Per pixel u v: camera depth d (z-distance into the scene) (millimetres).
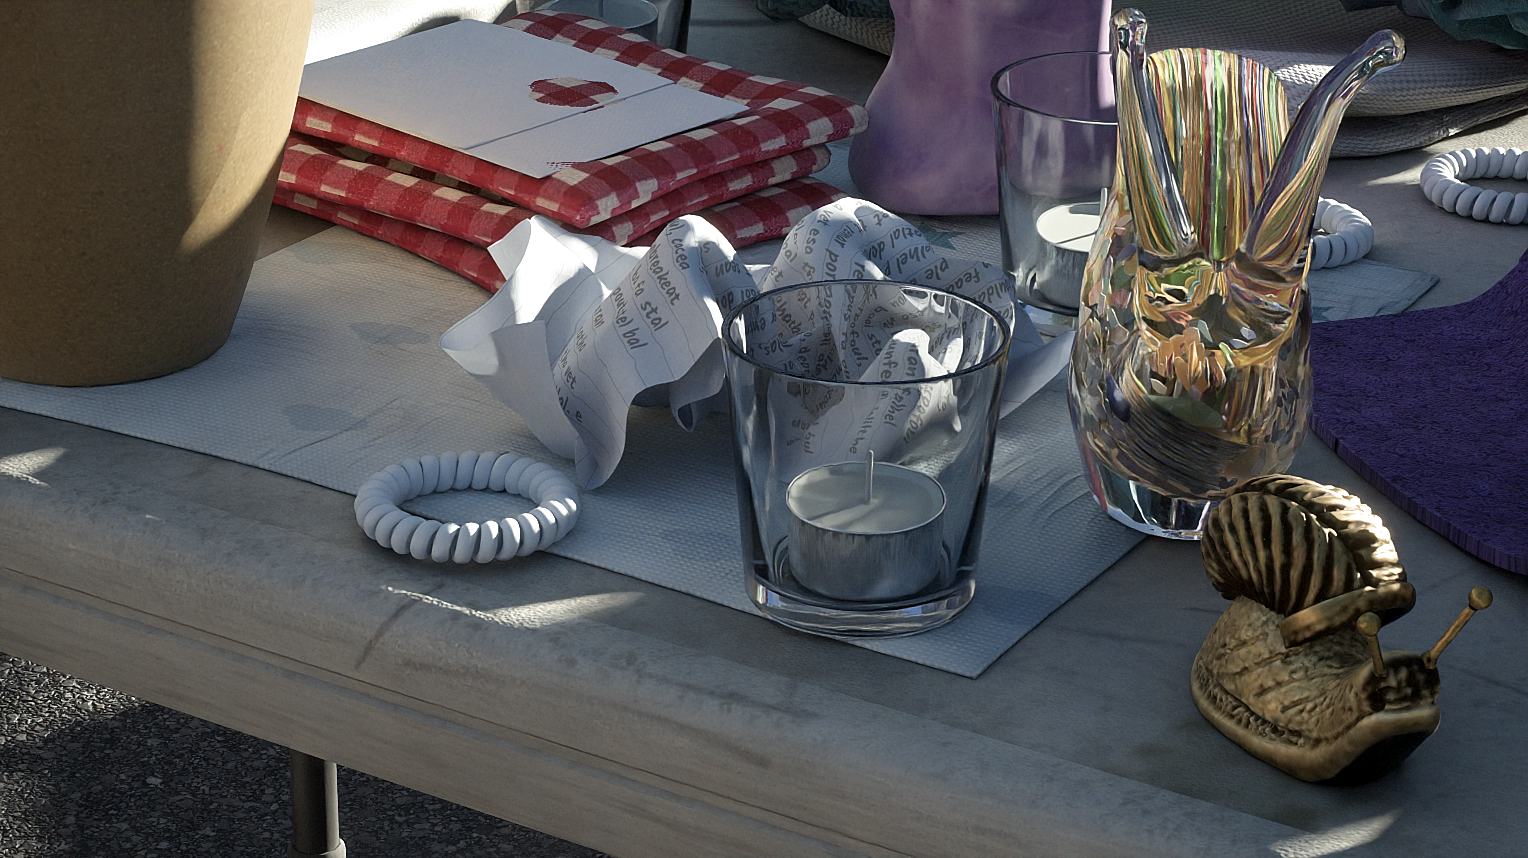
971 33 1085
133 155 930
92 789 2039
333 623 866
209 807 2021
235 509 906
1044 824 773
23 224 937
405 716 863
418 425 954
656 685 823
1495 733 804
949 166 1090
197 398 968
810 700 814
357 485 917
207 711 901
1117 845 764
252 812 2017
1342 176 1153
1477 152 1149
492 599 860
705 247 925
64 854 1971
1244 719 794
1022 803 777
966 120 1092
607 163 1040
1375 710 757
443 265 1058
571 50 1130
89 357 966
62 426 953
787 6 1218
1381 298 1049
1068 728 803
